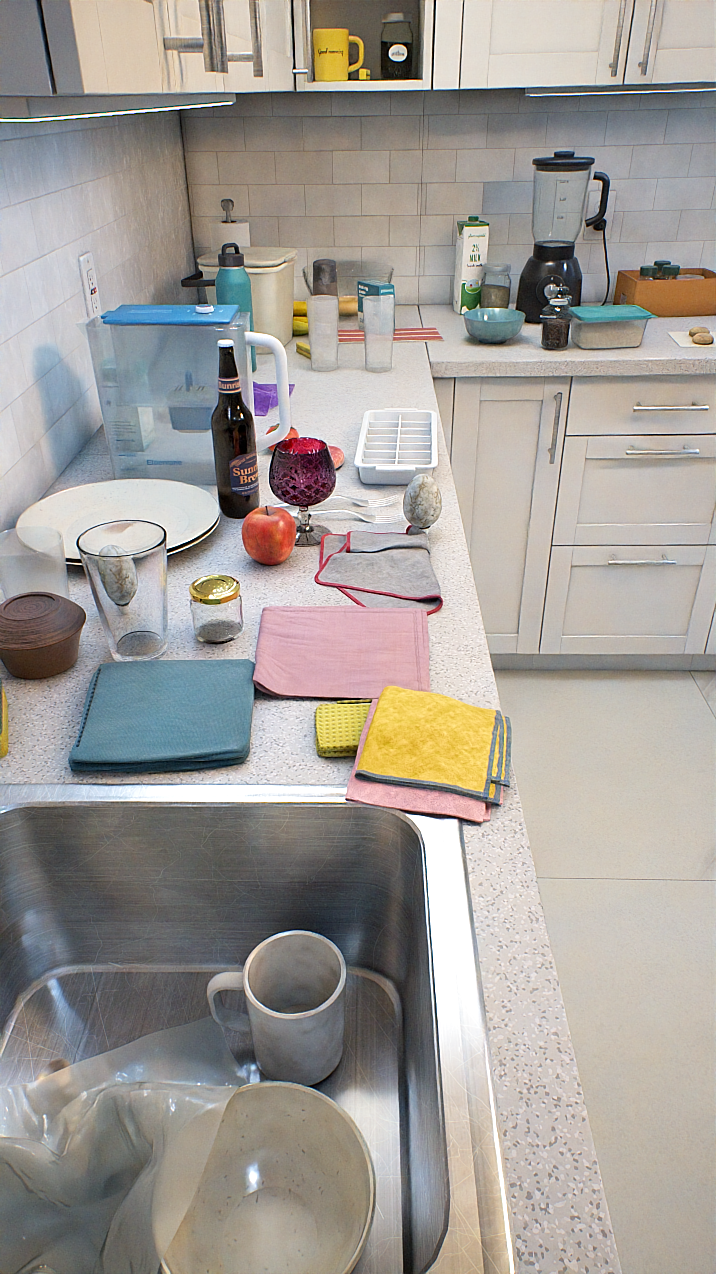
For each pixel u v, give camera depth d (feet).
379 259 8.150
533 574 7.632
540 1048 1.840
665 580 7.668
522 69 6.508
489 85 6.561
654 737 7.532
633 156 7.705
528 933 2.087
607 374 6.627
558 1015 1.904
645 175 7.778
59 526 3.985
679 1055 5.068
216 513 3.971
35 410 4.333
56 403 4.617
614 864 6.299
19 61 1.807
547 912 5.935
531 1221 1.567
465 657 3.112
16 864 2.553
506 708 7.905
